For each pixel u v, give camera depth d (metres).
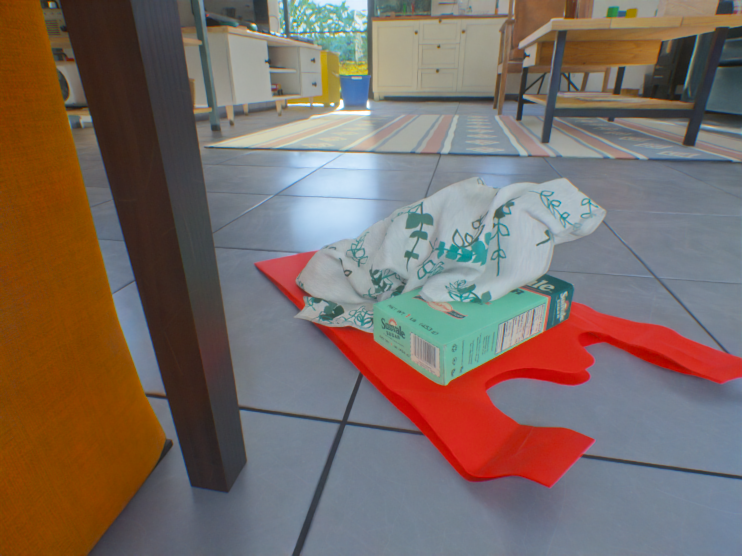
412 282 0.409
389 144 1.708
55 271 0.209
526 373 0.386
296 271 0.579
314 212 0.857
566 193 0.394
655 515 0.261
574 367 0.365
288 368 0.395
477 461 0.287
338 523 0.257
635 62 1.980
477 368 0.375
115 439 0.253
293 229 0.760
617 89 2.452
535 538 0.248
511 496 0.273
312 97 3.733
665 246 0.676
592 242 0.694
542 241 0.372
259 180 1.130
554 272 0.588
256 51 2.562
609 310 0.491
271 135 1.984
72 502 0.225
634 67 4.746
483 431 0.310
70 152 0.213
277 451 0.307
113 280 0.570
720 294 0.526
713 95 2.493
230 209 0.879
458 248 0.381
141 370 0.393
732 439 0.315
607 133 2.013
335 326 0.426
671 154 1.443
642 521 0.257
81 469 0.230
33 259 0.197
